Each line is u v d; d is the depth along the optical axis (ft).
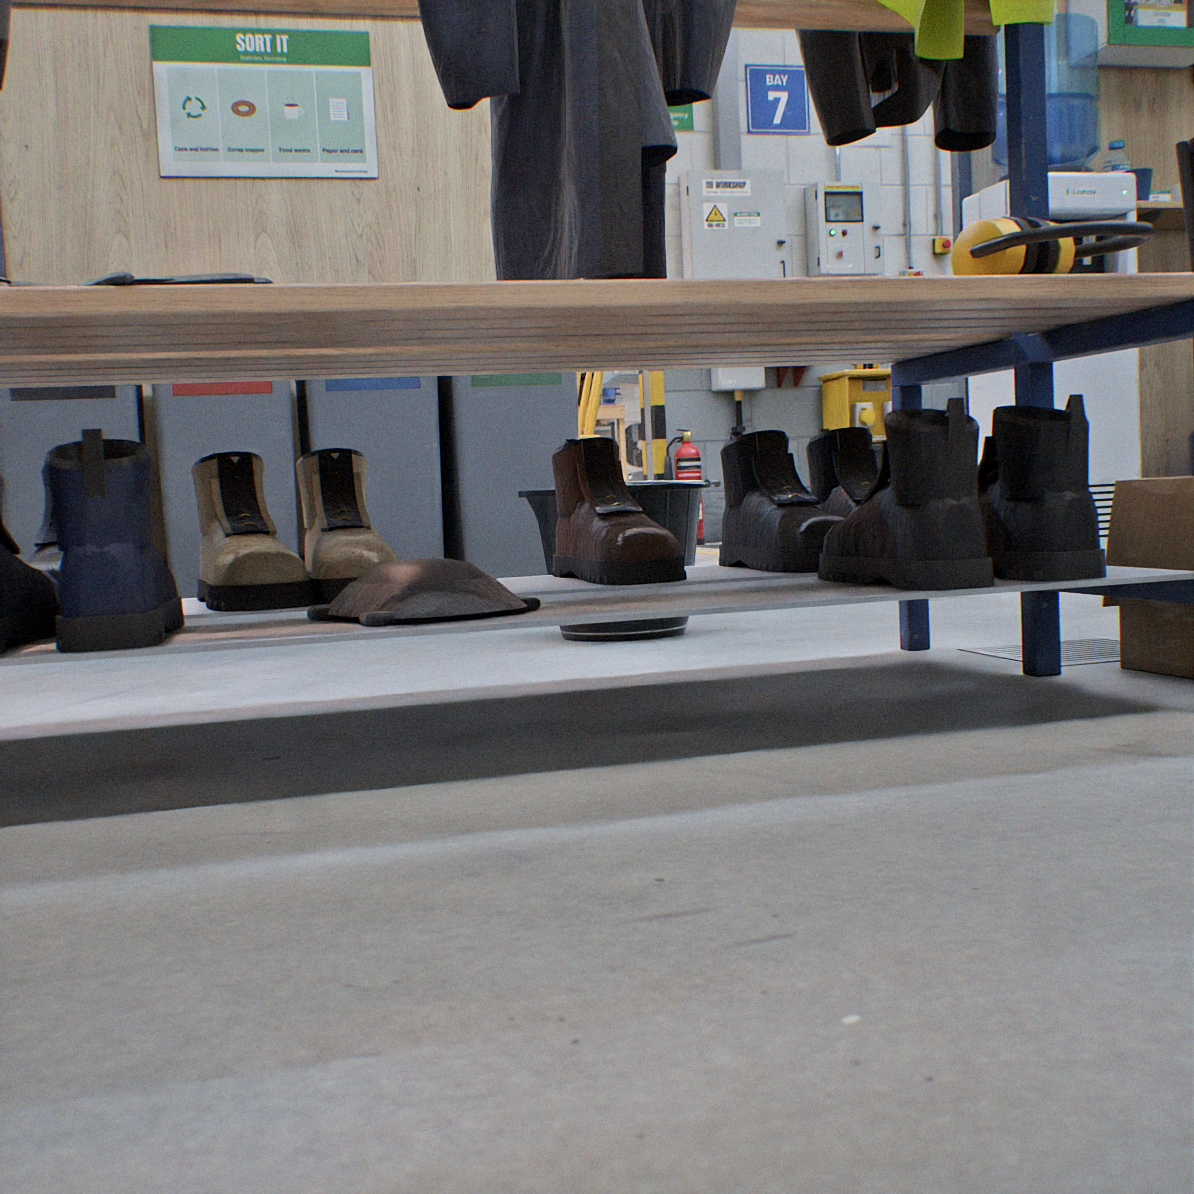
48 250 10.905
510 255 5.092
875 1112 1.978
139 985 2.663
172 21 11.034
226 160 11.180
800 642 7.743
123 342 4.632
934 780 4.097
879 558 5.019
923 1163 1.825
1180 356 13.450
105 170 10.974
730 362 6.556
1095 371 11.926
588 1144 1.925
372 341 4.963
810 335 5.507
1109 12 12.358
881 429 21.300
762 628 8.582
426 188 11.595
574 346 5.633
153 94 11.030
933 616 8.791
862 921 2.831
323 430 10.115
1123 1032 2.213
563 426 10.551
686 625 8.527
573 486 6.335
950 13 5.462
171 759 5.070
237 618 5.012
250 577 5.341
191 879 3.409
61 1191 1.865
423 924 2.956
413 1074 2.188
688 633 8.506
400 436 10.255
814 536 5.942
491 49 4.853
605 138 4.722
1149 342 5.196
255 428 9.997
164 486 9.887
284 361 5.500
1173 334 5.030
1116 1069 2.079
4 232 10.820
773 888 3.091
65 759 5.180
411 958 2.741
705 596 4.954
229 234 11.231
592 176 4.741
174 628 4.623
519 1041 2.299
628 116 4.715
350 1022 2.420
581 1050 2.249
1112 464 12.017
